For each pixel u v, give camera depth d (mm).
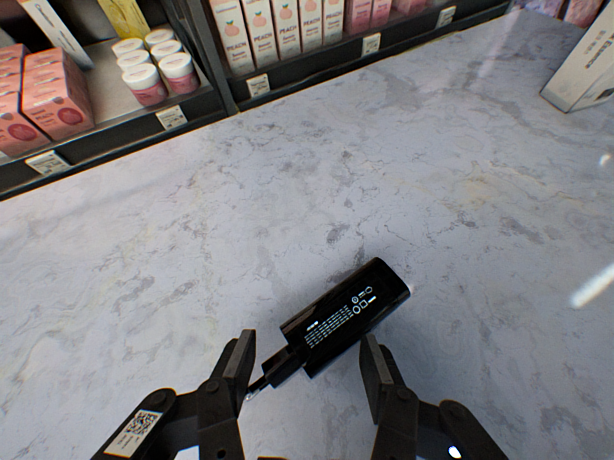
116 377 168
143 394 162
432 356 164
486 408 149
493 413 147
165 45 524
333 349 118
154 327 183
